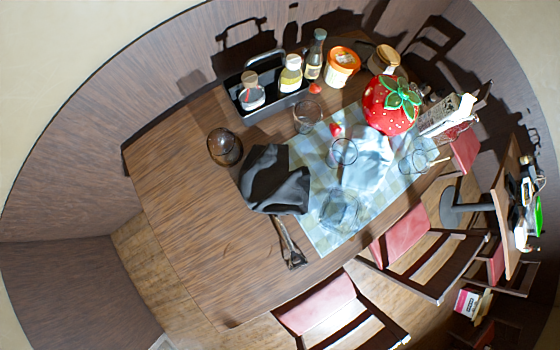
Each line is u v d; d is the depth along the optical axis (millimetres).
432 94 1397
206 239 527
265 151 555
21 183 275
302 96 562
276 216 542
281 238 531
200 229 532
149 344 854
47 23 113
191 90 602
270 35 559
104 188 714
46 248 553
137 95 461
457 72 1061
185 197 547
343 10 570
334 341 570
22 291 250
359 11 605
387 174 567
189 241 525
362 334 1110
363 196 554
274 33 558
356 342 1096
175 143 576
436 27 975
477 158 1253
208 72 573
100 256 992
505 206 548
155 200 543
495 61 635
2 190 205
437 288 441
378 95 459
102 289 831
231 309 489
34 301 293
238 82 566
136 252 1206
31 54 124
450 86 1218
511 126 738
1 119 126
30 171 294
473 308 860
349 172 561
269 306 494
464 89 1083
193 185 554
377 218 543
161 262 1202
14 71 105
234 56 571
